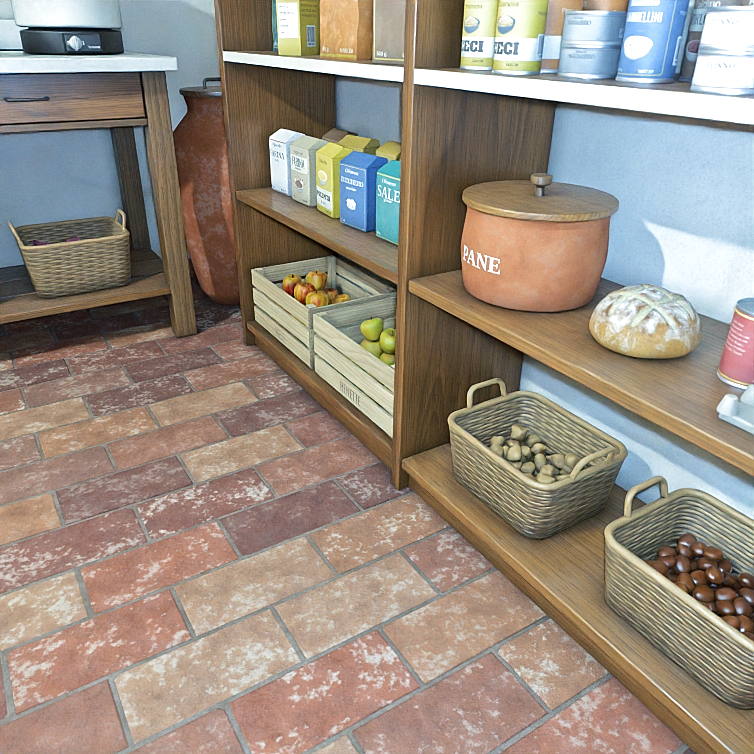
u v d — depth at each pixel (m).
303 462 1.643
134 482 1.560
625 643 1.058
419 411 1.475
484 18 1.068
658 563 1.083
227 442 1.717
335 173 1.659
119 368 2.079
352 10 1.347
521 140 1.318
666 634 1.015
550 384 1.542
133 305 2.553
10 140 2.292
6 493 1.519
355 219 1.609
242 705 1.051
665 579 0.983
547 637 1.177
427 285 1.276
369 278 2.057
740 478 1.183
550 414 1.455
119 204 2.566
